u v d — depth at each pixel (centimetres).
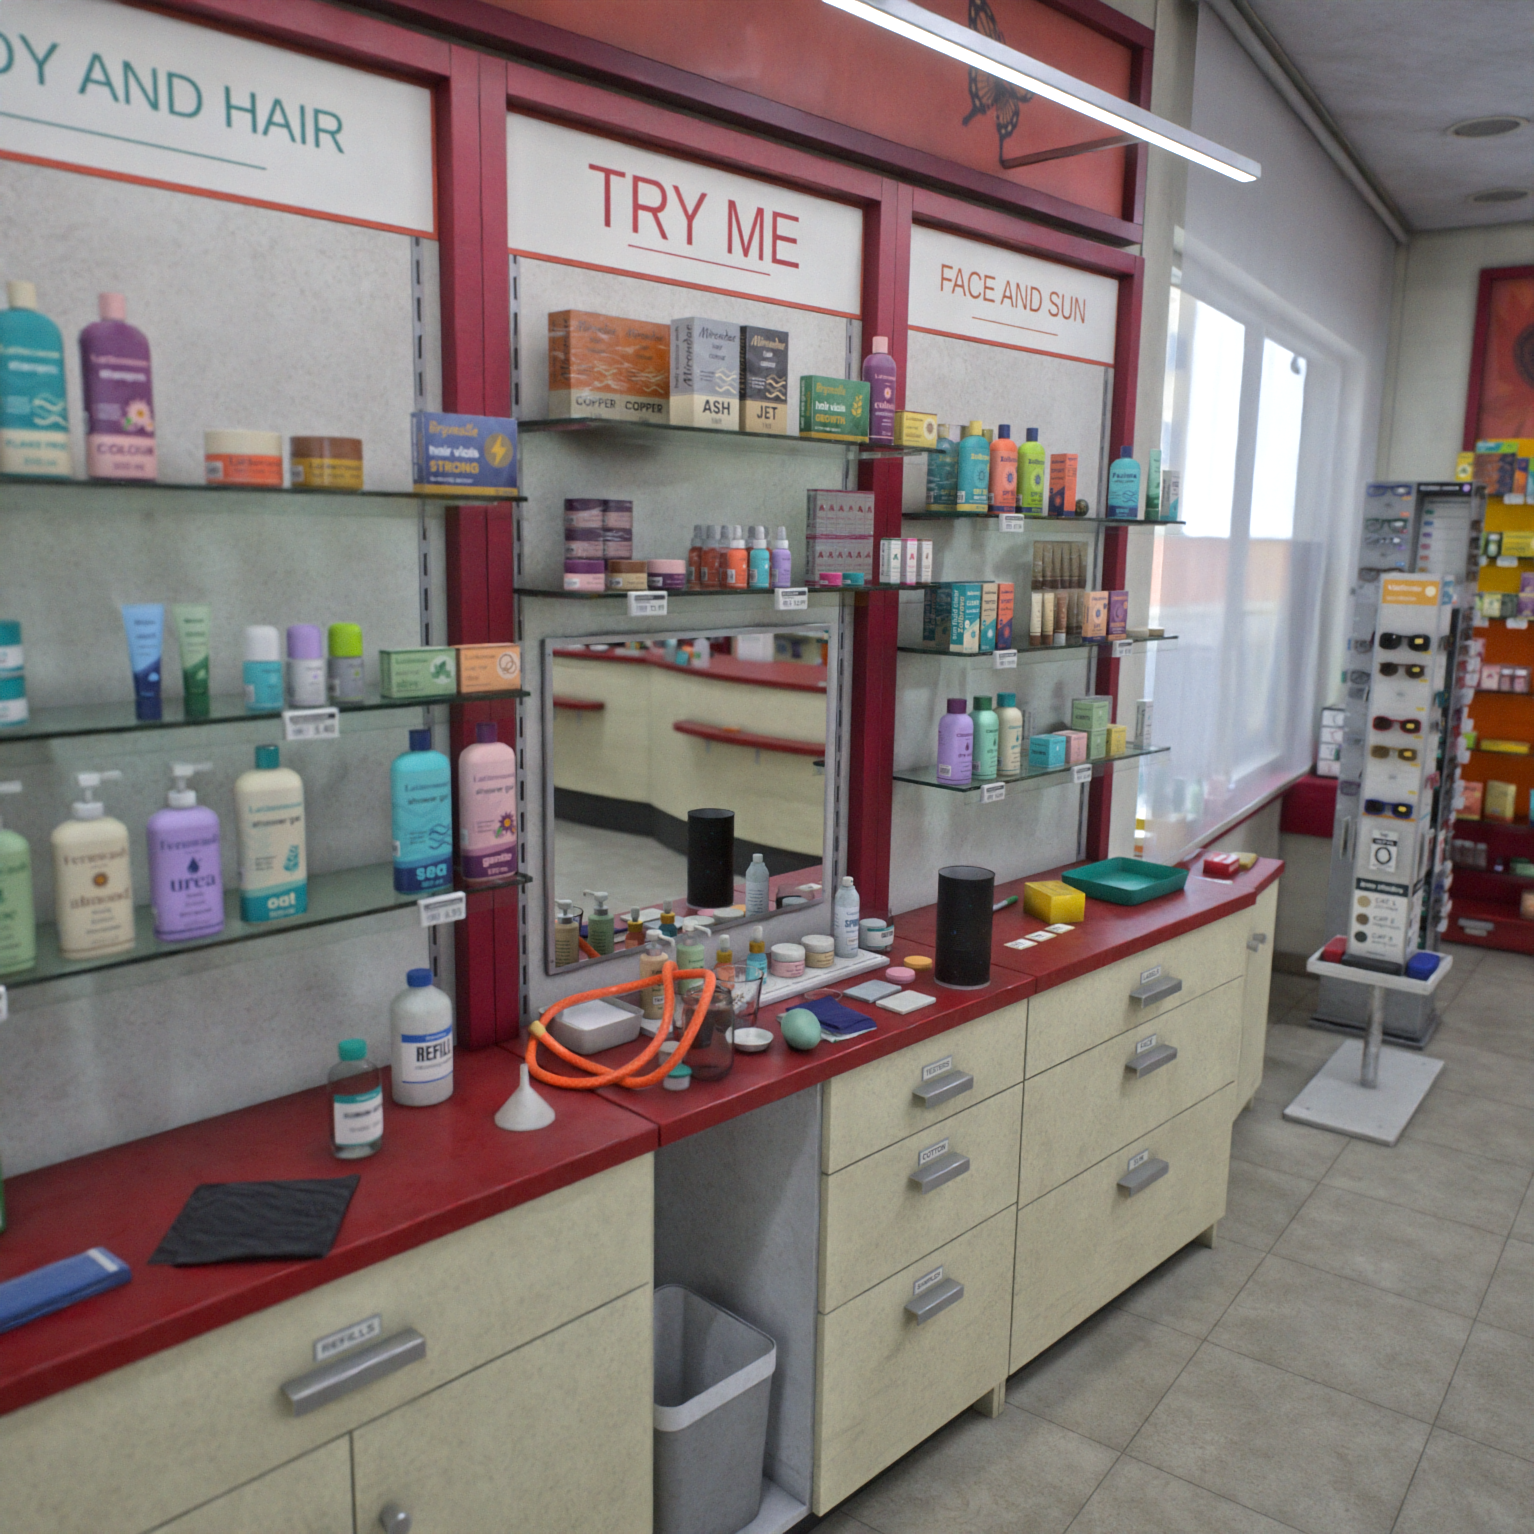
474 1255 163.1
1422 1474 247.0
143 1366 135.2
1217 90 335.8
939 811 287.7
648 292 214.1
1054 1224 263.6
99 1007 167.6
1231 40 341.2
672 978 208.1
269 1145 172.4
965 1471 245.5
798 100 232.1
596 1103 186.8
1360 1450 253.2
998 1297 252.1
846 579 230.7
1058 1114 259.1
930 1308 230.3
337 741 185.9
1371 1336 289.6
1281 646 465.0
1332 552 524.1
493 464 175.8
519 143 193.8
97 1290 138.3
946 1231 236.5
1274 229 397.2
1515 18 338.5
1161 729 353.4
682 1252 237.2
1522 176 483.6
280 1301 143.5
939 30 199.1
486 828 182.7
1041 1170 257.3
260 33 165.8
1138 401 328.3
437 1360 161.2
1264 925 381.2
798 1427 220.5
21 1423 127.4
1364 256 515.6
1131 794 357.2
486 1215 161.7
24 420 136.2
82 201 154.4
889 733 266.1
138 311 160.2
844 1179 213.6
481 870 183.2
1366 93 397.3
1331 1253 323.0
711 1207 230.2
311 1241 148.5
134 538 163.3
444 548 193.9
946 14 256.4
